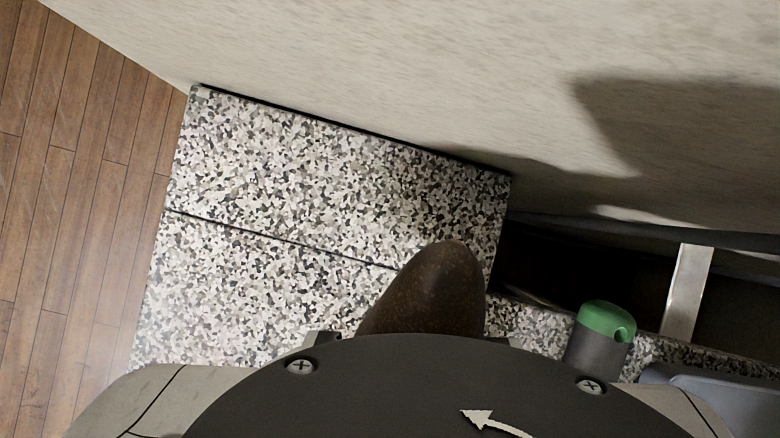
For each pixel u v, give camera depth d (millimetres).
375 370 66
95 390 1204
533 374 70
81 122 1169
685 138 151
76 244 1182
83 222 1181
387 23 125
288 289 323
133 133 1182
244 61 216
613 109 143
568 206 463
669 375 322
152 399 170
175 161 313
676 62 101
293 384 61
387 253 328
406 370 67
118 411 161
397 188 326
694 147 158
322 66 188
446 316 201
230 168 316
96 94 1169
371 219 326
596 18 92
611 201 344
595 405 65
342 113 286
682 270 378
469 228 332
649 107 133
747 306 869
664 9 83
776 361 791
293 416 56
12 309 1176
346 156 322
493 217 333
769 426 357
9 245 1168
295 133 318
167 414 164
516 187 424
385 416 58
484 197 332
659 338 352
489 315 337
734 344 877
